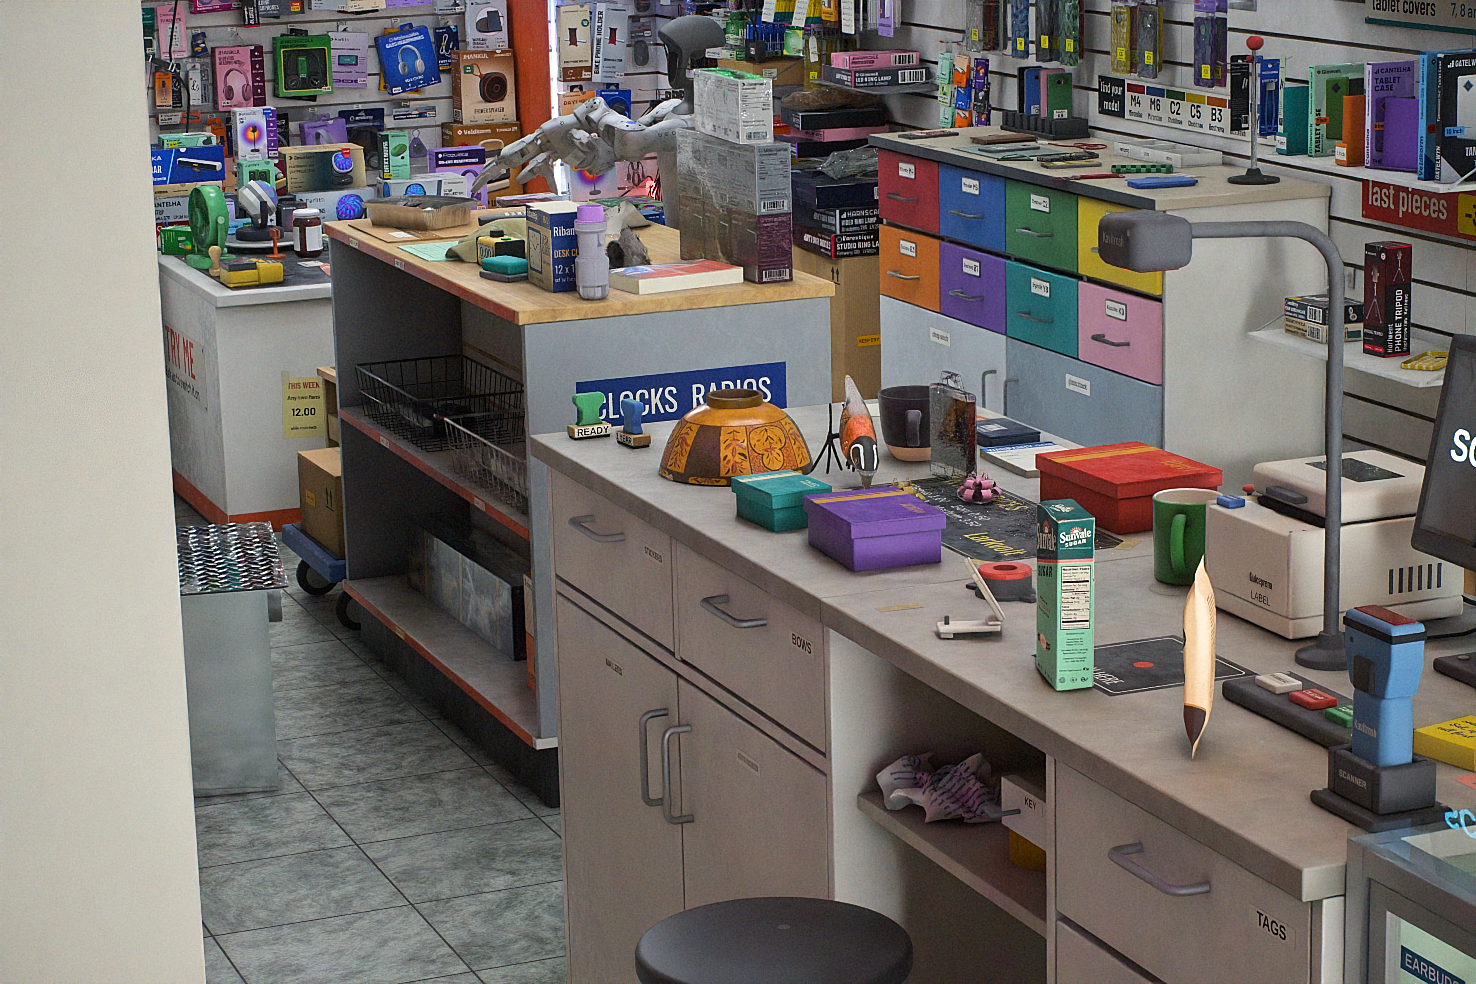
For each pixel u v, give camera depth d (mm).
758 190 5698
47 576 1045
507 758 5968
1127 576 3602
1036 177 7639
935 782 3613
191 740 5834
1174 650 3297
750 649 3810
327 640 6910
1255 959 2770
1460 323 6885
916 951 3704
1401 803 2735
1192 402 7276
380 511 6845
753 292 5679
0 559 1038
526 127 11394
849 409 4080
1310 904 2676
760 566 3698
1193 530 3531
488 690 6002
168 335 8198
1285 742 2981
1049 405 7742
